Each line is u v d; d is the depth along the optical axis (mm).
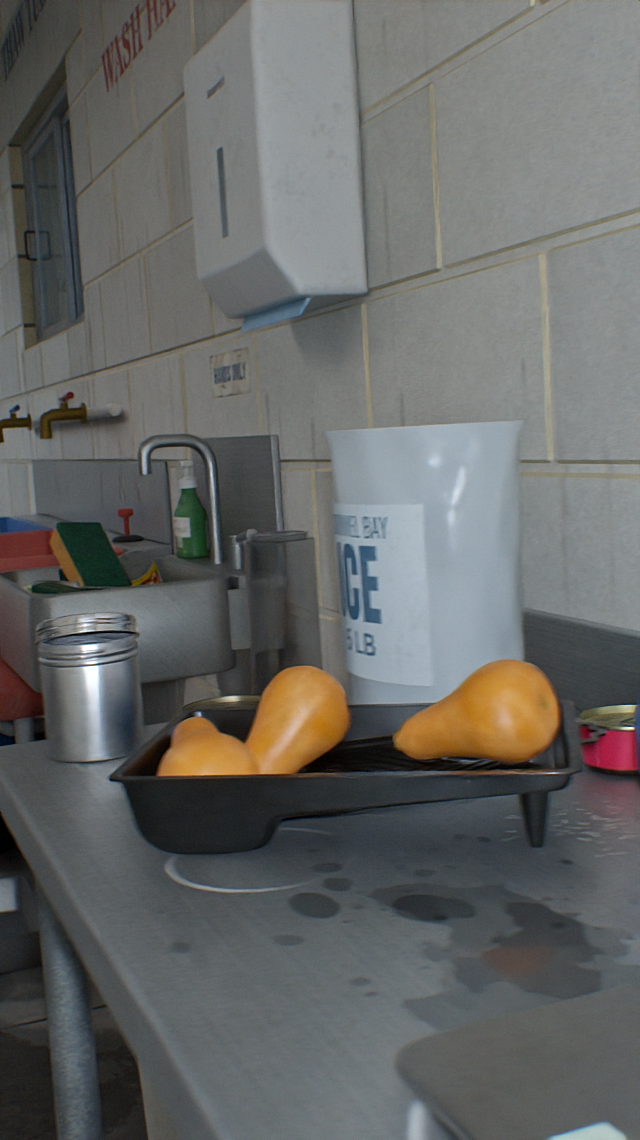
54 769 1058
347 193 1498
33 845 897
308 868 784
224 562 2068
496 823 848
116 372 2769
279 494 1874
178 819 813
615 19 1039
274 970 639
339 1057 547
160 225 2342
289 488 1847
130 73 2433
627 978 606
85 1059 1141
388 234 1465
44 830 893
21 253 3826
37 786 1009
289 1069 539
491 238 1254
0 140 3879
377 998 601
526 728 813
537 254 1182
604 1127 448
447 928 678
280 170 1466
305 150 1475
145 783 809
